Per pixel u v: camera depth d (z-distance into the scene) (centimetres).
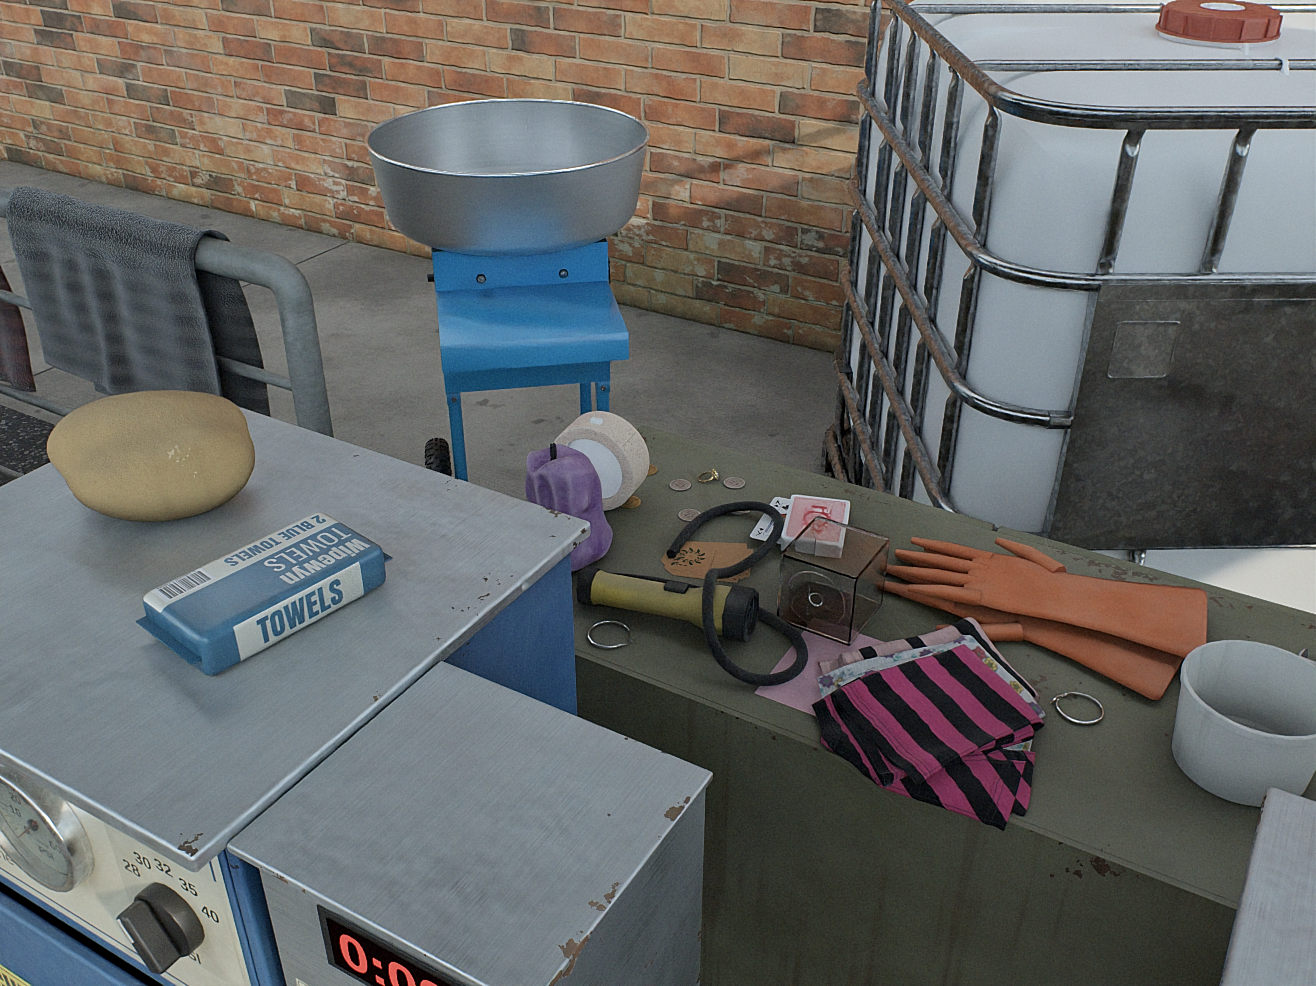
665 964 65.5
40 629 71.8
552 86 381.9
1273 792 68.9
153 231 151.3
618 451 128.4
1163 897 90.7
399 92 413.9
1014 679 106.5
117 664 69.1
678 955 67.0
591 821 59.9
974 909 101.1
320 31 419.6
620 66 366.5
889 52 233.0
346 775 62.5
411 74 407.9
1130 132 157.1
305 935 61.4
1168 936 92.1
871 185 262.6
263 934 64.9
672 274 390.6
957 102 190.2
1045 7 229.3
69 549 79.0
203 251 148.5
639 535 129.4
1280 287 167.3
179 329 155.6
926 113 206.9
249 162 466.3
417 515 82.6
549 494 120.5
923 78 221.9
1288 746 92.1
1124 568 124.4
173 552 78.7
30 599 74.3
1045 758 101.0
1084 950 97.0
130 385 167.3
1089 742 102.6
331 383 355.7
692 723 108.5
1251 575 196.6
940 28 226.6
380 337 383.5
